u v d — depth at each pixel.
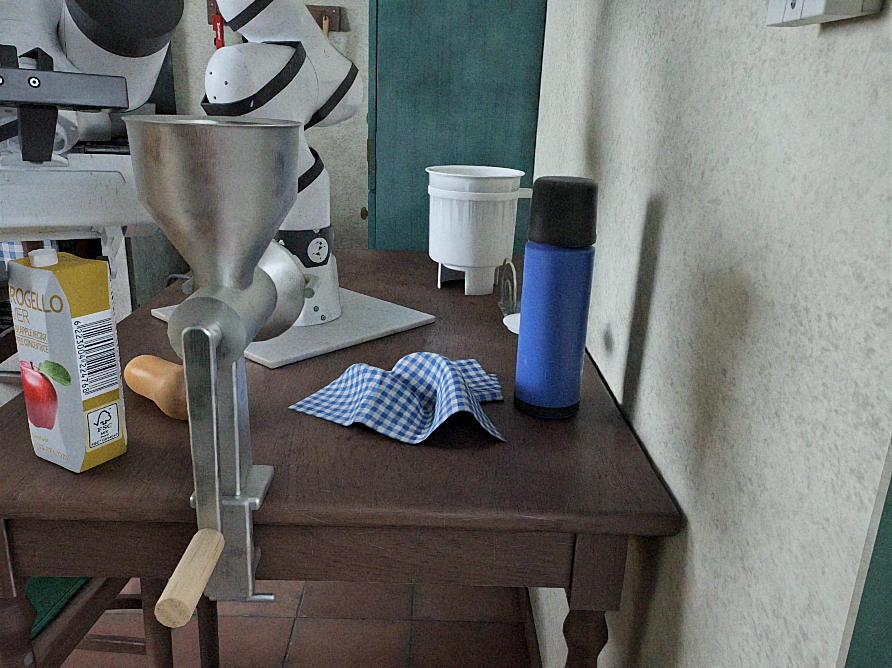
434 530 0.699
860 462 0.402
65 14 0.689
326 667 1.471
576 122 1.231
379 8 1.615
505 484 0.690
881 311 0.388
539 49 1.643
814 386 0.450
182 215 0.533
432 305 1.256
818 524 0.442
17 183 0.661
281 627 1.573
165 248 2.572
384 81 1.661
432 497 0.663
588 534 0.694
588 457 0.748
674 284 0.710
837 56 0.440
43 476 0.675
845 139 0.428
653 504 0.667
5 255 2.191
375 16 1.622
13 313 0.652
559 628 1.232
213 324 0.554
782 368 0.491
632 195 0.870
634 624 0.807
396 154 1.711
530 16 1.622
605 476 0.712
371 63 1.652
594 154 1.084
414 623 1.599
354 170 2.760
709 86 0.640
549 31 1.569
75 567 0.708
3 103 0.573
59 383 0.649
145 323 1.104
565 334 0.798
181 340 0.536
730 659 0.560
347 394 0.855
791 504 0.474
